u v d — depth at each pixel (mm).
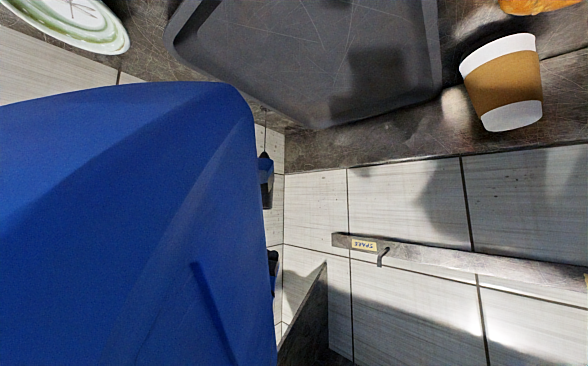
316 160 493
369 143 408
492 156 296
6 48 235
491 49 223
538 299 251
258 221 71
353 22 212
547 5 166
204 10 197
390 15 204
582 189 240
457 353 293
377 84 323
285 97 368
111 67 296
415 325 331
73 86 274
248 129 54
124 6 202
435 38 211
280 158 580
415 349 326
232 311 57
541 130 257
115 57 275
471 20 211
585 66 240
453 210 318
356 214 424
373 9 198
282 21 212
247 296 68
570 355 230
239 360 66
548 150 261
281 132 564
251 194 62
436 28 199
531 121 216
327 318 429
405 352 335
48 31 208
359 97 364
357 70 289
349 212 435
